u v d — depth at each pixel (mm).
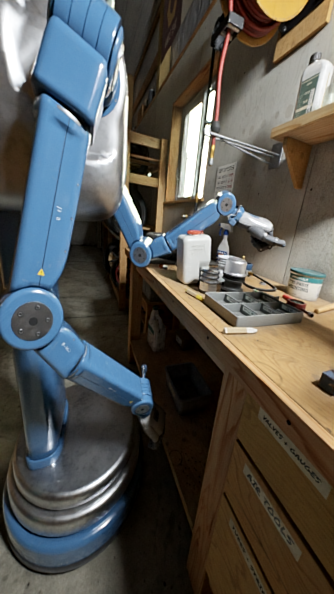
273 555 372
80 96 343
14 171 434
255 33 863
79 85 340
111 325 2359
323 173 835
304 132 769
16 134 419
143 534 837
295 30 910
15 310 361
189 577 746
